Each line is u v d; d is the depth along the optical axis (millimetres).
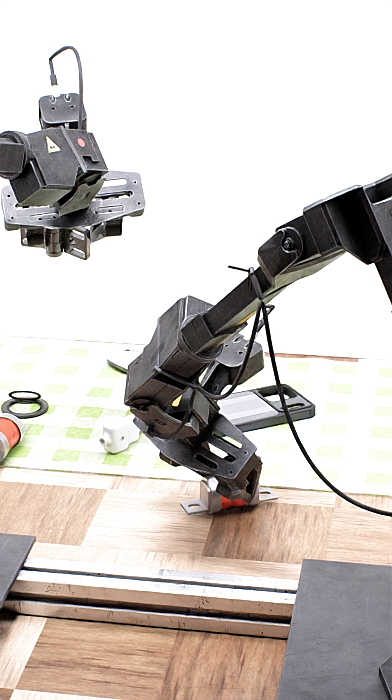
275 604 1373
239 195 1930
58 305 2031
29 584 1409
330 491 1646
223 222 1948
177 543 1547
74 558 1519
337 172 1898
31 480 1674
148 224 1966
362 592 1374
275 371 1292
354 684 1244
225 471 1485
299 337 1992
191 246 1968
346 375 1931
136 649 1372
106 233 1635
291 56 1851
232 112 1890
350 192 1169
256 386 1900
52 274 2015
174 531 1569
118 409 1837
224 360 1512
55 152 1437
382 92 1850
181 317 1388
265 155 1905
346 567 1414
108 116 1919
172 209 1952
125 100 1907
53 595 1417
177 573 1416
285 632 1383
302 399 1832
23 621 1414
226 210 1941
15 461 1709
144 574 1414
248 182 1922
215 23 1851
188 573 1416
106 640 1385
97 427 1791
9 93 1929
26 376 1929
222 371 1514
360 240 1177
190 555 1525
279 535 1562
